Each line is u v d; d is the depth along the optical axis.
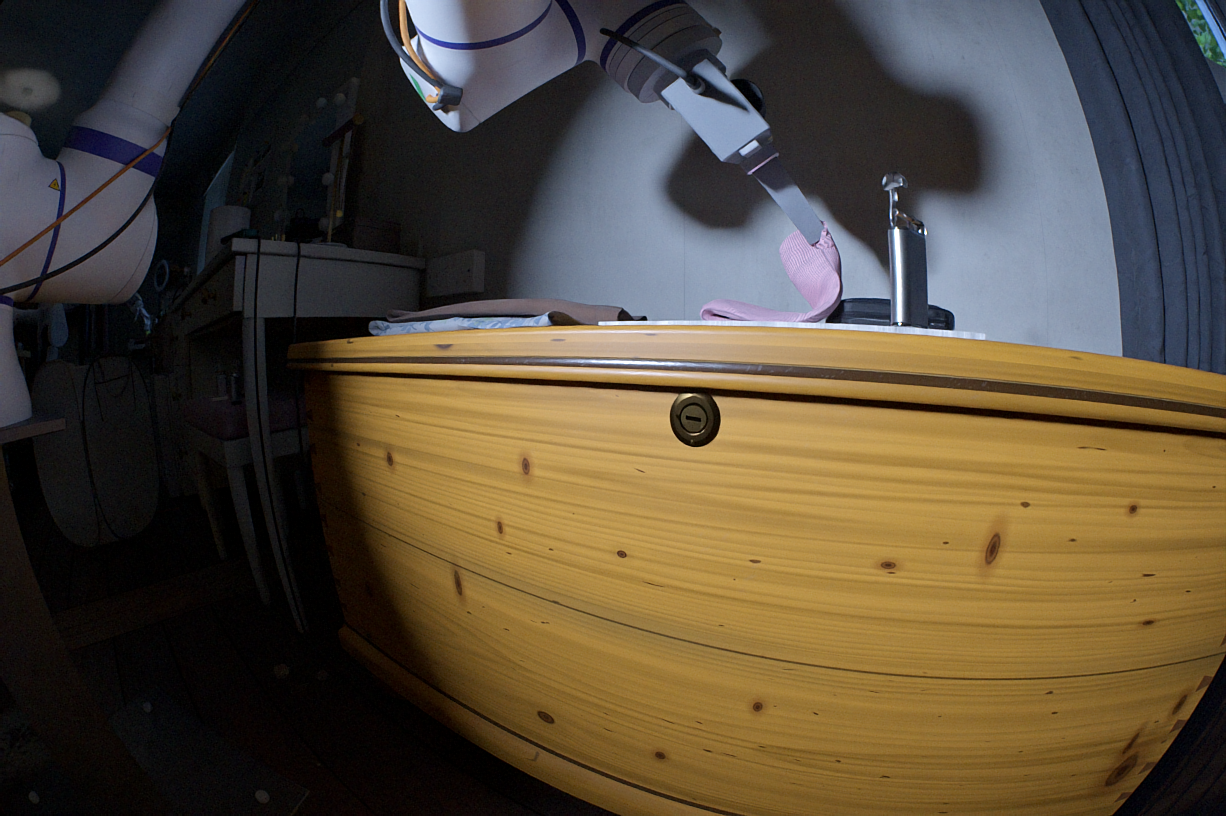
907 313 0.207
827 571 0.230
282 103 1.391
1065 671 0.149
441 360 0.327
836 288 0.308
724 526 0.257
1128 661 0.119
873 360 0.193
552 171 0.738
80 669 0.267
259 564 0.701
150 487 0.898
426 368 0.332
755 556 0.250
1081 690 0.139
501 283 0.818
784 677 0.247
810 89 0.515
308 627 0.665
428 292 0.870
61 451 0.553
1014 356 0.156
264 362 0.597
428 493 0.382
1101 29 0.171
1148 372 0.112
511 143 0.773
